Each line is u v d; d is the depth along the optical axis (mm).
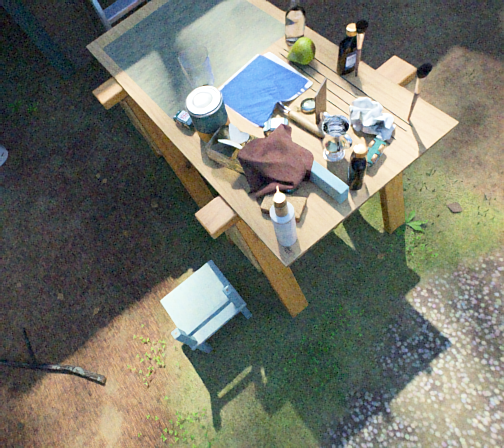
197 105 1029
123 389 1545
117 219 1912
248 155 967
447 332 1387
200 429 1422
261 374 1458
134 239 1840
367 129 1004
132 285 1736
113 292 1741
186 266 1719
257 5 1346
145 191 1951
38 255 1919
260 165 959
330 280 1555
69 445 1498
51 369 1628
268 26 1288
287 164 952
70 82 2447
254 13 1331
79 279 1809
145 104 1254
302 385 1412
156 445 1430
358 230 1621
